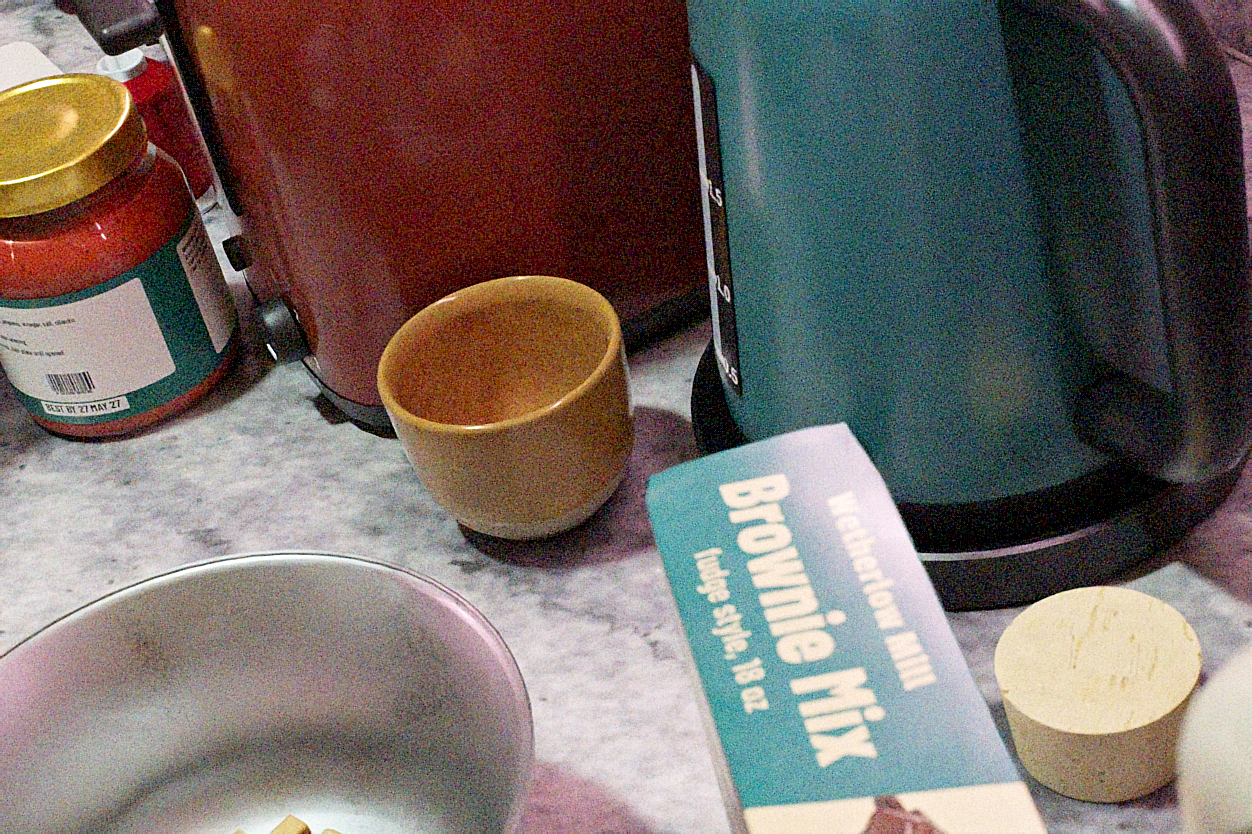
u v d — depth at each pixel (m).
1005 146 0.589
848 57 0.578
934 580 0.659
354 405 0.782
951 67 0.575
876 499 0.430
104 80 0.801
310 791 0.646
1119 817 0.596
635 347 0.800
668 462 0.747
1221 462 0.588
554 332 0.743
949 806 0.369
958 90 0.579
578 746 0.656
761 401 0.673
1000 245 0.605
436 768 0.626
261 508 0.773
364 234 0.729
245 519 0.770
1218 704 0.219
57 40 1.088
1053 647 0.605
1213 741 0.218
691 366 0.785
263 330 0.783
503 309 0.741
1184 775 0.224
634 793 0.638
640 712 0.662
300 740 0.644
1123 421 0.618
